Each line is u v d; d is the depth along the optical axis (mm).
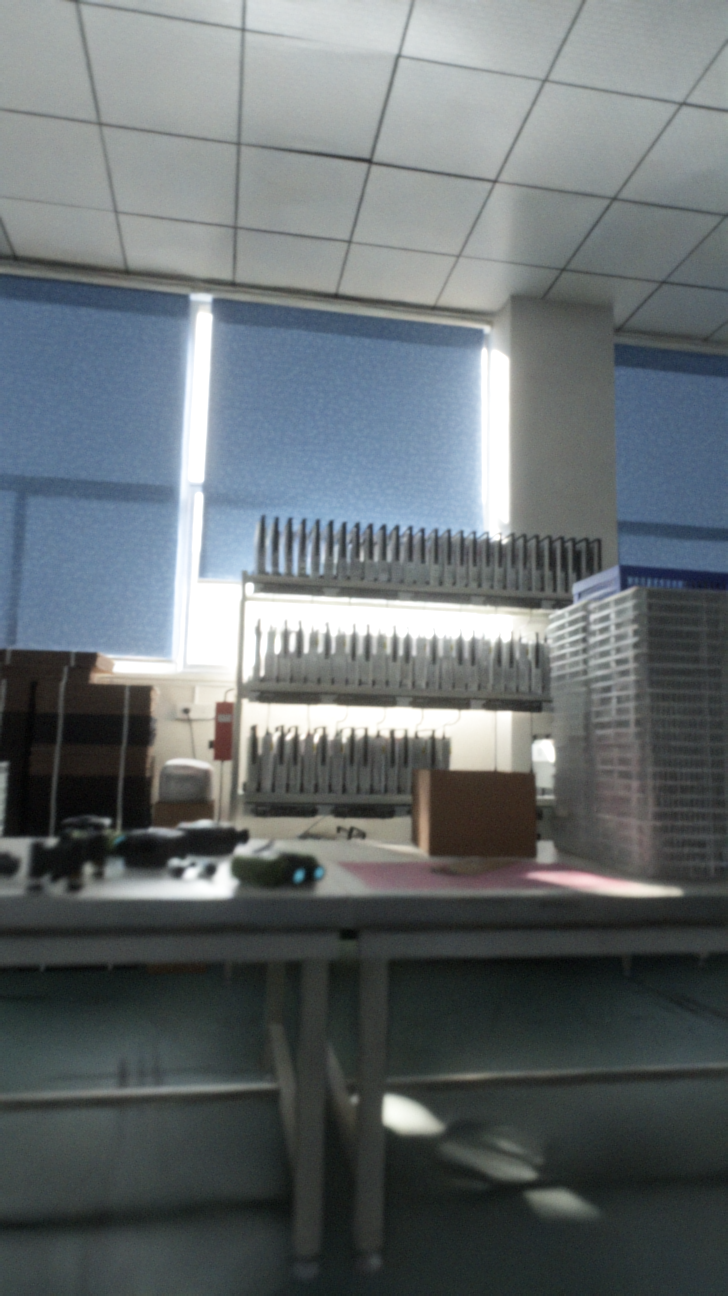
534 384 4803
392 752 3923
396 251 4459
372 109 3508
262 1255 1656
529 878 1938
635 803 2034
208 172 3886
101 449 4566
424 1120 2290
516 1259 1662
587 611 2421
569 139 3627
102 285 4684
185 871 1819
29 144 3732
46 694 3883
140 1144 2112
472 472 4930
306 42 3174
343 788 3886
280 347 4821
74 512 4497
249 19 3070
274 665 3888
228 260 4575
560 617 2613
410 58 3229
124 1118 2260
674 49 3157
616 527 4777
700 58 3195
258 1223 1769
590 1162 2072
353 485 4791
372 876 1912
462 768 4747
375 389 4890
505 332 4899
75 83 3384
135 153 3772
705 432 5238
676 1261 1668
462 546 4120
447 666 4037
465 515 4887
